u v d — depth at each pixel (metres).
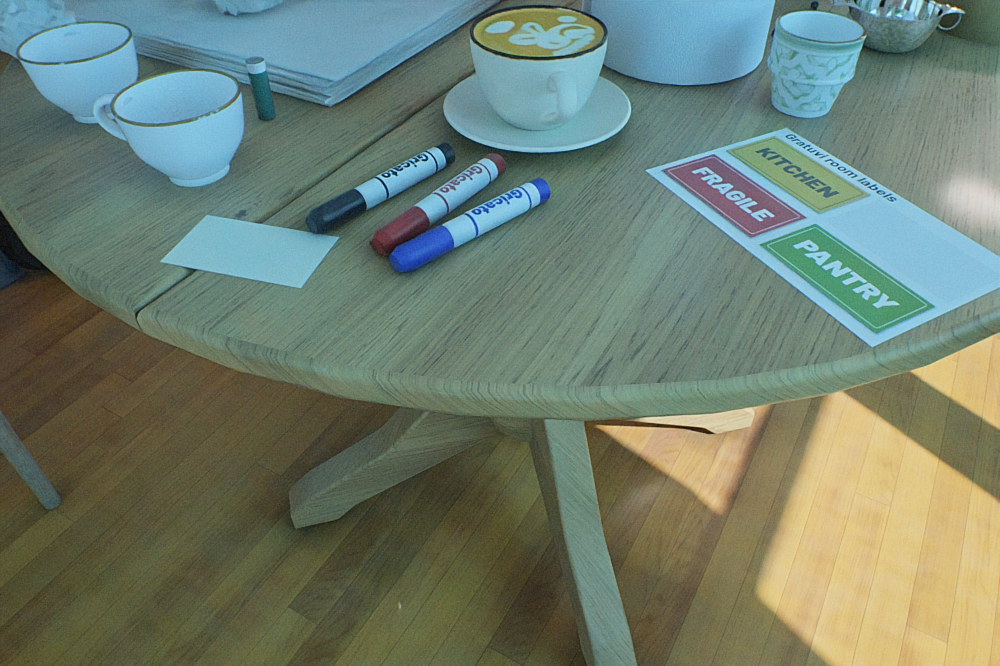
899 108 0.643
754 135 0.607
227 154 0.542
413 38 0.715
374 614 1.115
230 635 1.091
